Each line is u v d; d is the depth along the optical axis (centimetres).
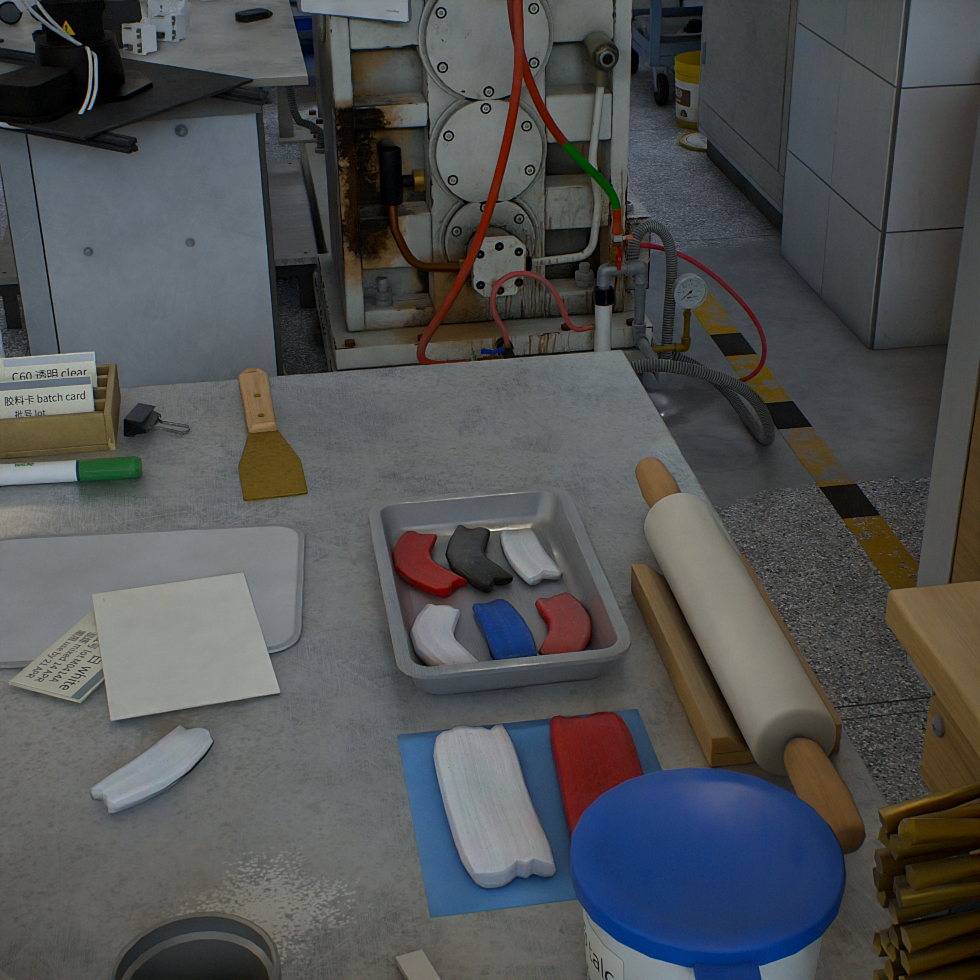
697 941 69.4
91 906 85.9
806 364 342.8
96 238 283.9
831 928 83.9
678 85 497.3
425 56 291.2
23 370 136.6
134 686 102.6
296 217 390.5
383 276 314.4
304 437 134.8
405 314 314.2
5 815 92.6
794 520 284.0
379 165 296.3
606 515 122.6
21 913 85.5
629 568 115.8
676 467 129.4
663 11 558.8
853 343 352.4
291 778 95.2
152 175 280.3
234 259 289.7
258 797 93.7
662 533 110.4
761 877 73.2
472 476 128.4
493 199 272.6
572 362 147.8
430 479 128.0
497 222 306.4
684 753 96.9
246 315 295.0
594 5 292.3
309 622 110.0
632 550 118.0
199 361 297.7
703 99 462.5
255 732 99.2
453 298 285.0
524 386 143.3
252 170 282.7
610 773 93.0
